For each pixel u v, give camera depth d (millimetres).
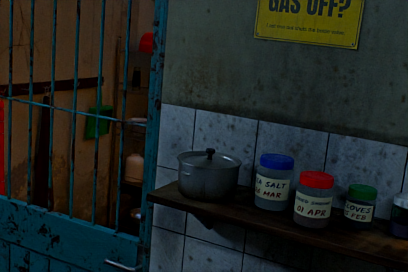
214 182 1335
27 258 2059
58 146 3699
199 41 1505
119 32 4096
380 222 1320
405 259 1112
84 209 4095
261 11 1404
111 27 3996
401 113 1285
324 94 1363
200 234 1601
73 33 3633
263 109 1447
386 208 1335
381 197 1337
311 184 1218
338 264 1415
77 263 1927
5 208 2059
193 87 1536
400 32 1258
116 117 4185
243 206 1343
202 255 1609
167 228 1653
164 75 1575
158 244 1679
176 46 1542
